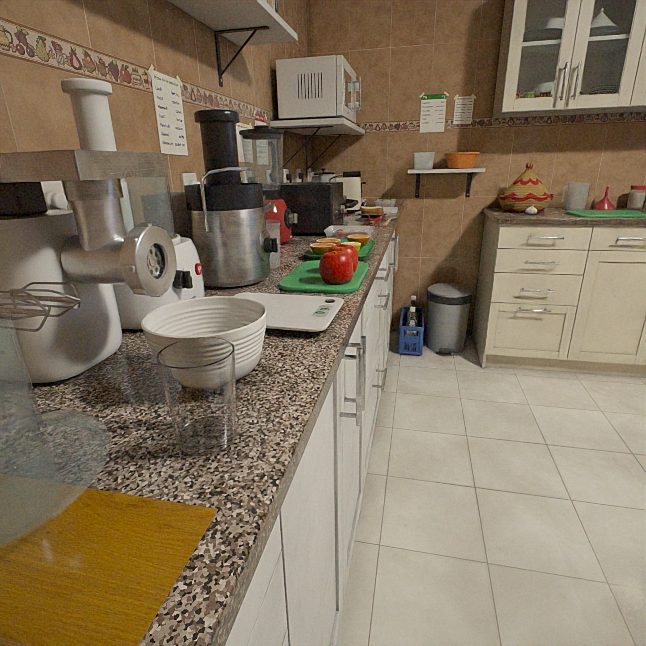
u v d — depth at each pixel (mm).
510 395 2214
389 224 1893
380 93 2608
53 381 530
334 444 841
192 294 769
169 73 1214
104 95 637
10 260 473
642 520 1431
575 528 1406
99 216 483
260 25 1406
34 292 488
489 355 2510
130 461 391
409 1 2416
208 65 1427
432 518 1458
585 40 2052
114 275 497
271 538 443
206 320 589
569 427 1938
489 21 2367
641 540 1356
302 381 530
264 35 1514
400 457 1765
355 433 1192
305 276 989
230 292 915
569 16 2034
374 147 2721
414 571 1270
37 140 810
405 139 2666
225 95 1560
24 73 776
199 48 1365
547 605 1165
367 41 2528
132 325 691
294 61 1936
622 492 1553
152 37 1130
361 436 1296
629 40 2019
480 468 1691
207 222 871
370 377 1471
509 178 2614
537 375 2414
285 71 1958
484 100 2502
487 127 2545
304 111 2000
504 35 2275
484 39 2400
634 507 1485
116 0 993
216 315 590
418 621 1131
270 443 412
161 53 1172
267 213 1401
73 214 535
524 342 2391
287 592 520
